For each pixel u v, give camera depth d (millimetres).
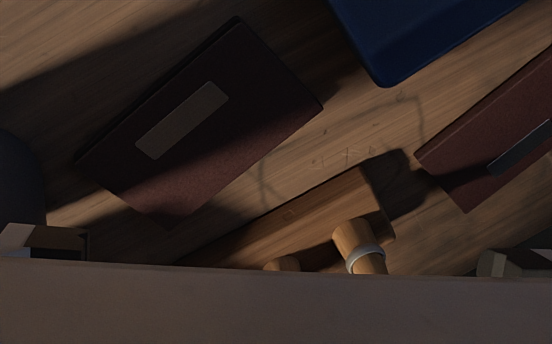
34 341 55
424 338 64
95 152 302
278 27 299
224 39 285
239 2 286
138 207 330
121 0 270
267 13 293
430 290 78
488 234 441
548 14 337
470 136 365
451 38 298
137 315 63
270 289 73
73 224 336
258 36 299
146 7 275
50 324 59
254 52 294
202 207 353
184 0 278
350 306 71
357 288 76
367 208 363
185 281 73
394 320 68
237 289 72
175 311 65
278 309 68
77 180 320
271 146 330
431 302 74
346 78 327
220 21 289
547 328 69
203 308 66
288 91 312
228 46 288
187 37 289
